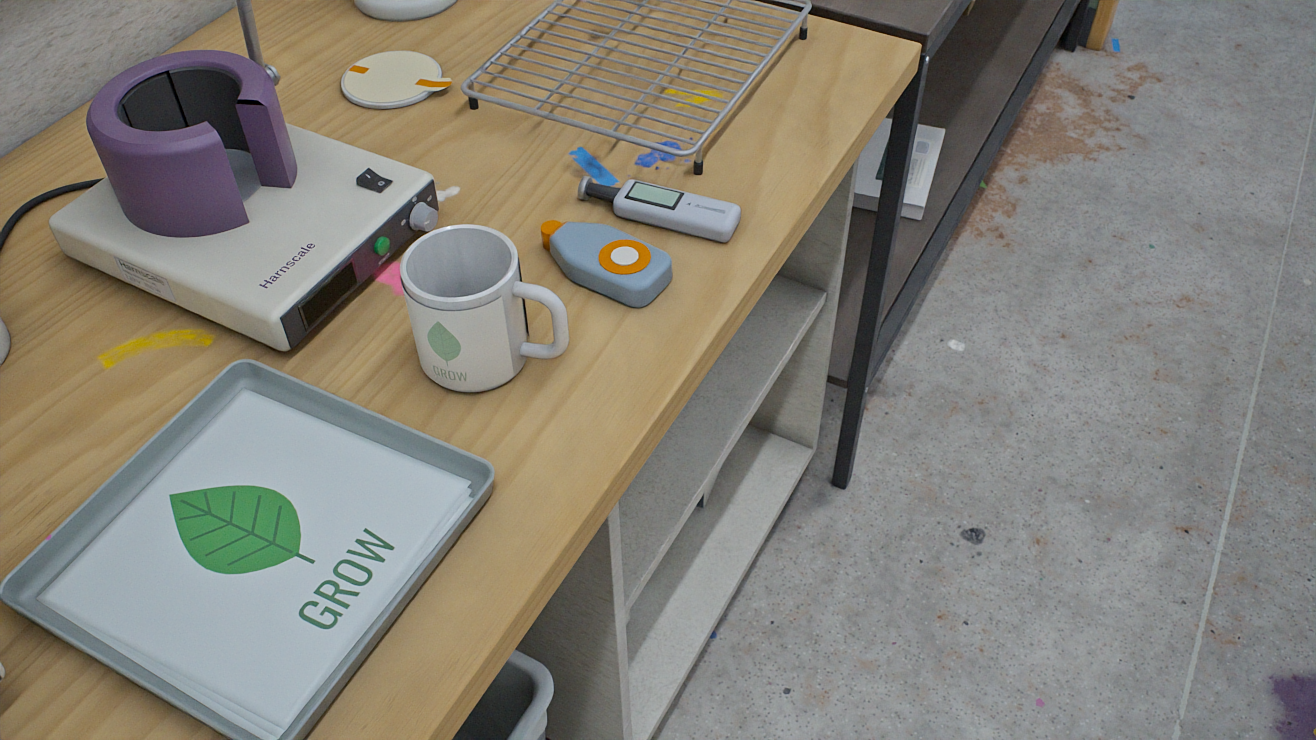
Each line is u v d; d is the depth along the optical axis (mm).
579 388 826
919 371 1931
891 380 1916
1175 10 2795
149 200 846
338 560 716
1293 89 2547
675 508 1201
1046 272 2107
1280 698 1503
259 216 888
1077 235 2182
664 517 1193
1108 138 2408
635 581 1138
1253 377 1918
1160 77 2578
